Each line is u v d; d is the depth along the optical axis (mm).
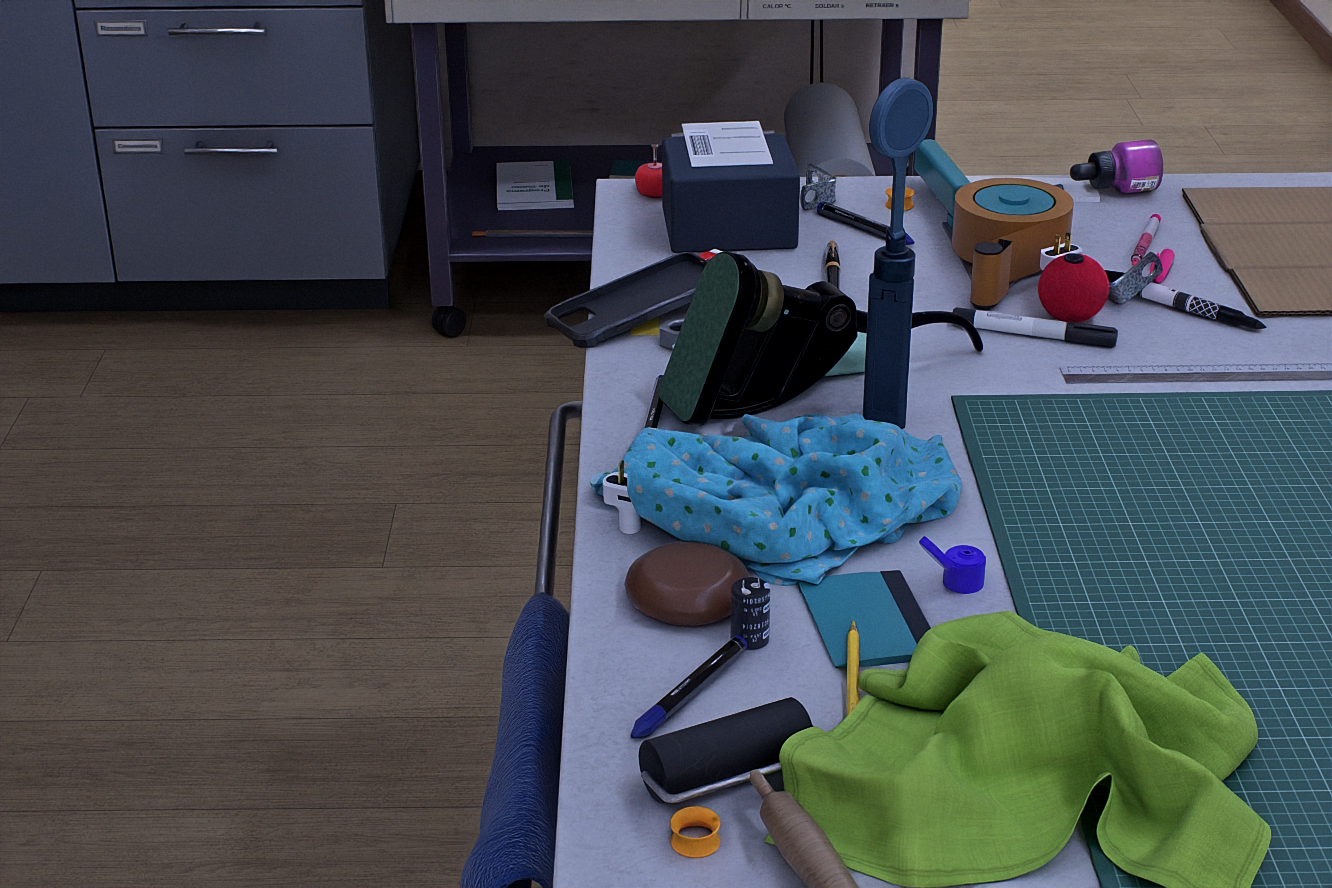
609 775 1183
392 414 3474
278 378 3597
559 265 4025
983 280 1723
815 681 1264
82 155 3618
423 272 3999
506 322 3794
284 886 2419
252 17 3494
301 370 3624
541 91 4215
